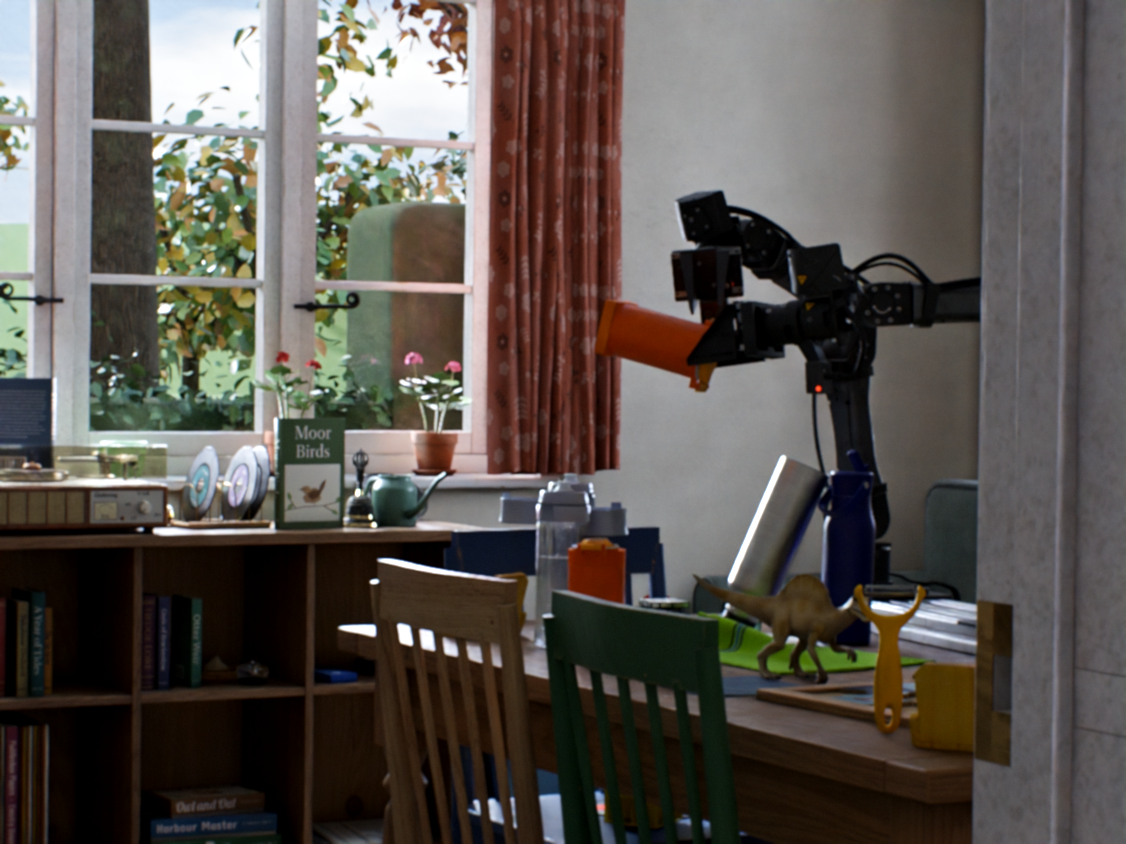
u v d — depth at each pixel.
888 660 2.794
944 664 2.669
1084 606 1.248
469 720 3.273
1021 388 1.272
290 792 5.726
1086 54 1.248
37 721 5.474
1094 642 1.242
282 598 5.772
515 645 3.156
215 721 5.962
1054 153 1.250
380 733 3.837
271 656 5.831
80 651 5.800
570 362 6.321
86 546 5.402
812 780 2.850
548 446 6.308
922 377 6.865
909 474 6.853
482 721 3.588
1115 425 1.228
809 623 3.245
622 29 6.362
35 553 5.763
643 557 4.297
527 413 6.268
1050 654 1.252
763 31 6.620
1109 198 1.233
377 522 5.797
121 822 5.536
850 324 3.523
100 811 5.667
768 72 6.629
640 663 2.803
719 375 6.584
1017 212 1.295
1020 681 1.273
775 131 6.643
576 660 2.954
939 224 6.878
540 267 6.277
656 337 3.558
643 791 2.878
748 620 3.739
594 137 6.339
